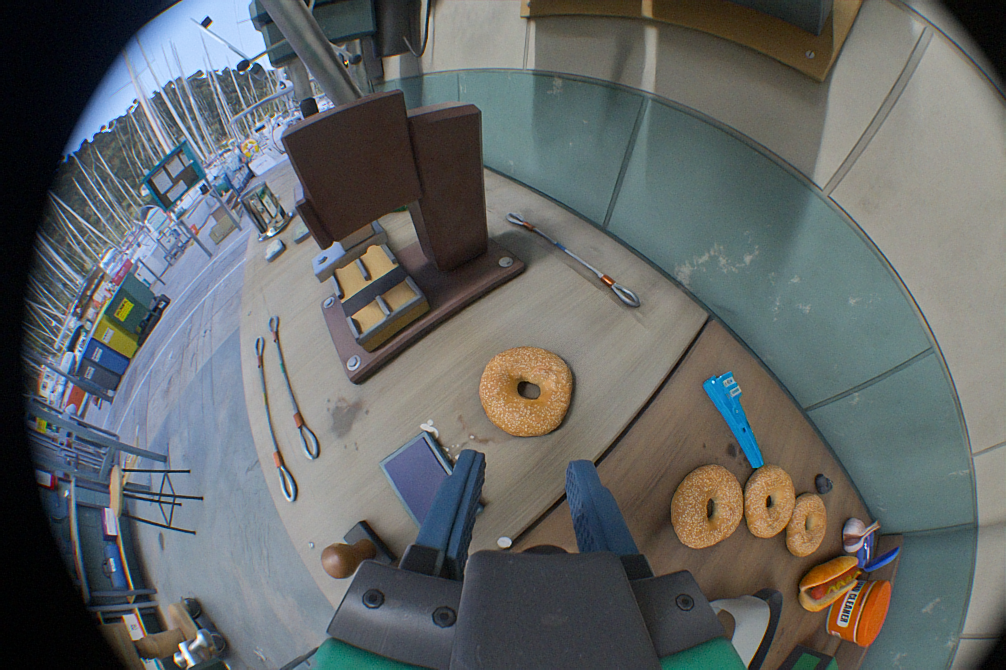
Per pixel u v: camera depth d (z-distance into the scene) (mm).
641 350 280
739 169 177
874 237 101
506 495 197
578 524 78
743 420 238
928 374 84
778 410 267
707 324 320
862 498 200
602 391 252
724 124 152
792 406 273
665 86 159
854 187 93
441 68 297
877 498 170
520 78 248
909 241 68
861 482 200
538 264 323
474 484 80
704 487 188
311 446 181
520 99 281
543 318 284
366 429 202
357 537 146
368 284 239
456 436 214
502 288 297
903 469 124
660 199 274
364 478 181
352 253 173
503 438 220
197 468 540
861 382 173
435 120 128
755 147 147
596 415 240
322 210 117
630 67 161
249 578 406
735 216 216
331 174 104
